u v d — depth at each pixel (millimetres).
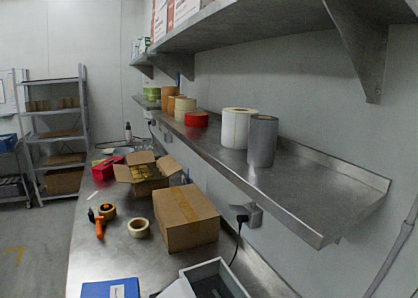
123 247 837
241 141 577
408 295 302
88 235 875
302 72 527
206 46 862
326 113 480
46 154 2554
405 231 305
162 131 2032
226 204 1006
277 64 605
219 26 509
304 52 509
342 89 431
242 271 758
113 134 2963
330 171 457
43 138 2167
